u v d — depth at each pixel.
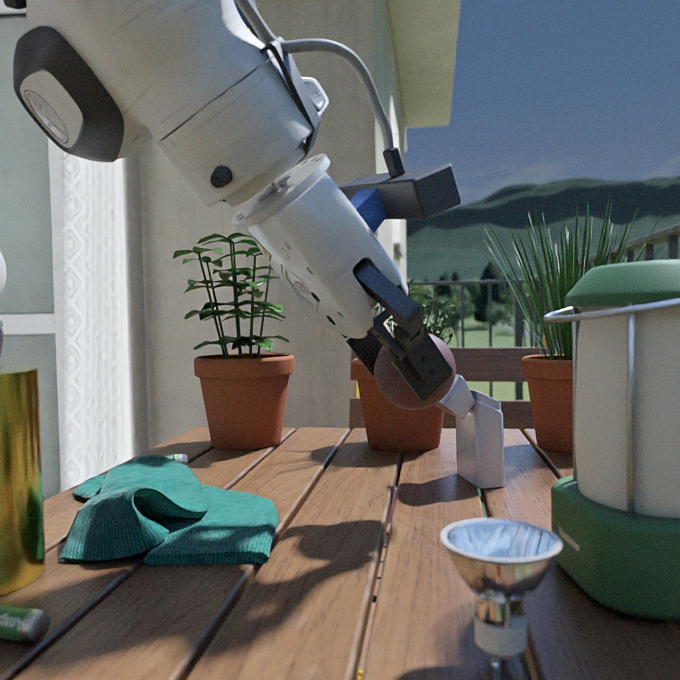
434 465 0.627
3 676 0.271
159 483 0.512
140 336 2.654
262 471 0.616
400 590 0.345
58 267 2.432
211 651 0.286
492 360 1.259
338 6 2.526
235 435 0.710
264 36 0.349
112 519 0.401
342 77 2.536
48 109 0.389
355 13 2.518
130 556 0.402
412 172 0.403
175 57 0.329
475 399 0.543
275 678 0.264
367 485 0.558
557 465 0.617
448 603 0.329
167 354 2.691
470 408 0.537
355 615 0.318
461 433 0.576
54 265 2.432
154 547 0.399
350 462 0.646
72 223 2.209
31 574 0.364
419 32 3.818
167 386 2.697
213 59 0.334
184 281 2.666
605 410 0.326
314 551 0.405
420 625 0.306
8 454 0.350
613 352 0.322
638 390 0.313
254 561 0.388
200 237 2.648
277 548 0.411
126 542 0.394
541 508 0.484
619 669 0.266
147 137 0.424
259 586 0.354
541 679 0.261
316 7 2.539
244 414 0.705
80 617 0.328
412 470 0.609
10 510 0.351
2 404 0.347
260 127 0.347
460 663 0.273
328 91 2.546
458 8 3.526
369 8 2.509
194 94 0.335
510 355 1.252
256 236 0.417
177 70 0.331
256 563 0.392
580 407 0.348
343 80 2.536
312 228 0.366
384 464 0.635
